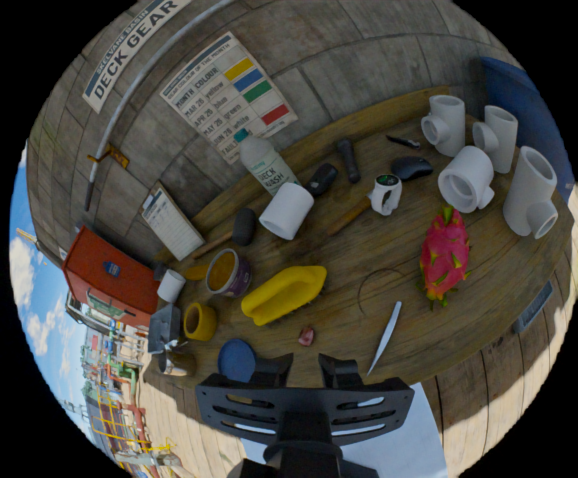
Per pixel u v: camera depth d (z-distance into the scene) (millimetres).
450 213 153
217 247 576
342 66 323
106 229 591
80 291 440
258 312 292
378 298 245
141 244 734
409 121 406
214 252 571
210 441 797
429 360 154
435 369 141
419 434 117
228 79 320
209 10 101
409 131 384
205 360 349
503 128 104
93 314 2772
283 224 349
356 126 436
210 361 340
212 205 589
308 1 137
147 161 439
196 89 317
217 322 396
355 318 248
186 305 513
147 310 656
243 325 351
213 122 411
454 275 153
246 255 466
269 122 447
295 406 74
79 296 493
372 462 114
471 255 183
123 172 429
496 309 121
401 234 274
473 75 203
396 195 299
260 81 344
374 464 107
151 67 180
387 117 409
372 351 207
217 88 333
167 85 272
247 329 340
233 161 527
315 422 62
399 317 212
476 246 182
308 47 274
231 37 216
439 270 164
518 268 112
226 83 328
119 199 504
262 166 378
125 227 623
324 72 340
